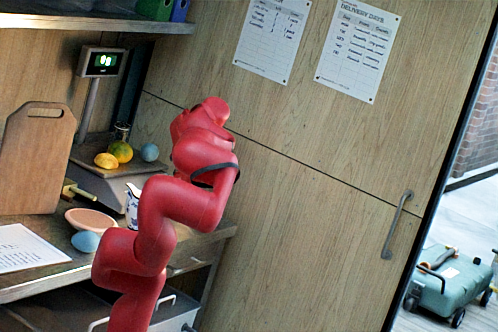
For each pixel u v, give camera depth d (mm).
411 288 5117
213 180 1997
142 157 2987
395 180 2803
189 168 1992
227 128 3118
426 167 2748
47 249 2390
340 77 2867
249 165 3066
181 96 3183
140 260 2025
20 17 2314
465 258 5653
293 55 2945
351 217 2890
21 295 2188
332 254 2936
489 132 9158
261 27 2996
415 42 2731
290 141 2979
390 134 2799
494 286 5920
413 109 2753
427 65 2718
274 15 2968
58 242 2463
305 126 2946
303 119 2948
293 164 2981
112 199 2766
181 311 3041
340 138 2887
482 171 9257
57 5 2579
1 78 2716
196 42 3133
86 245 2423
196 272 3215
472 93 2650
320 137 2922
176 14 2877
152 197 1914
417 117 2749
